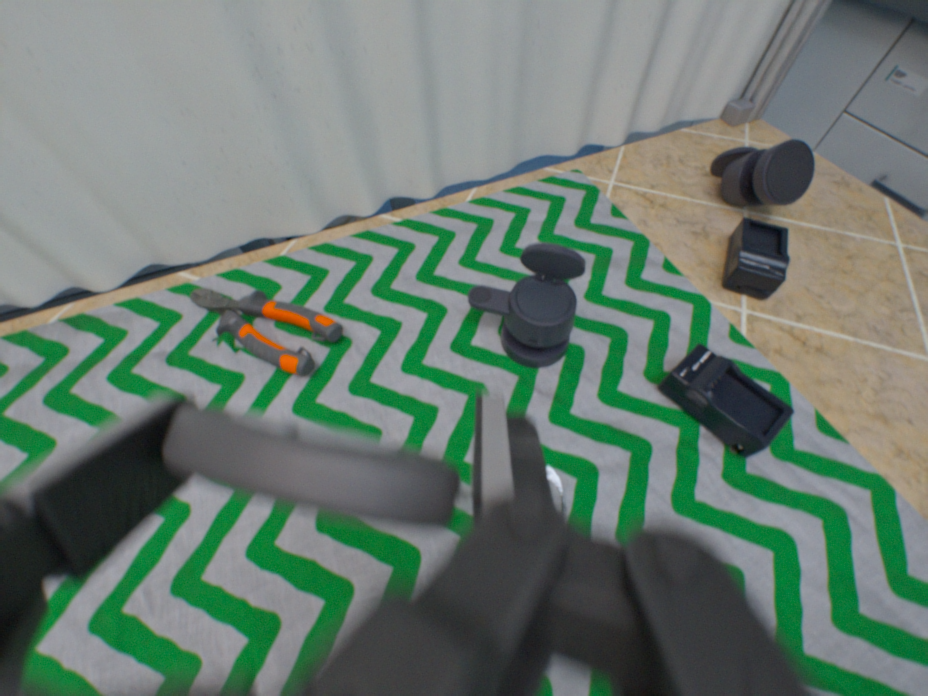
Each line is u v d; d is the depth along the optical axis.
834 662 0.261
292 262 0.464
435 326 0.412
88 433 0.351
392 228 0.494
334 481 0.072
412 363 0.388
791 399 0.363
